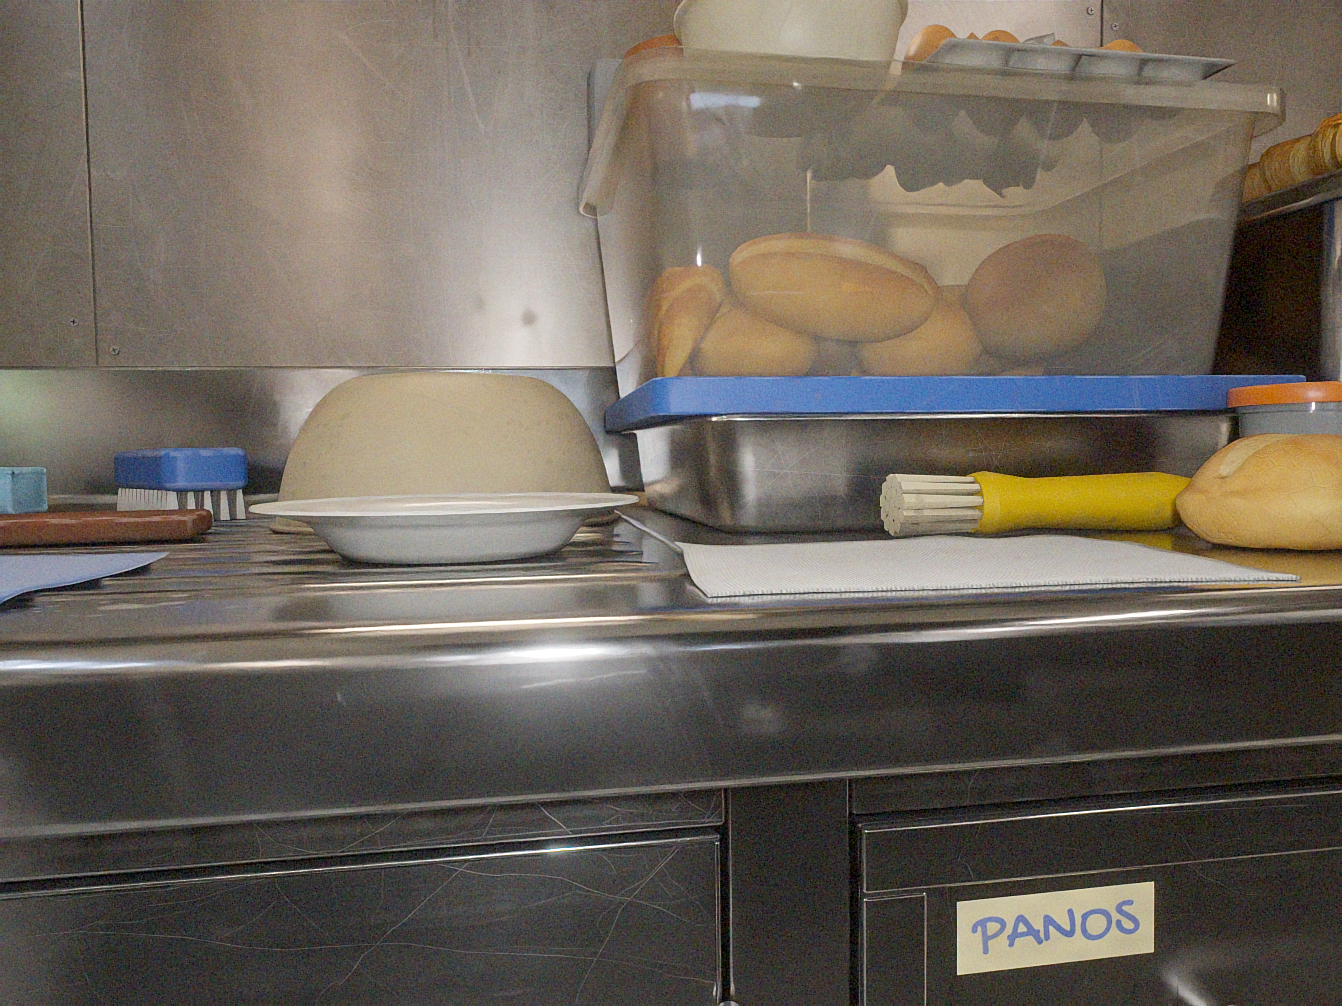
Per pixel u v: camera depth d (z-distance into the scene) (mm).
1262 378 540
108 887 262
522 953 282
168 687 239
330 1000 274
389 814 274
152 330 806
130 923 264
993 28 917
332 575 363
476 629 256
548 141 852
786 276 535
